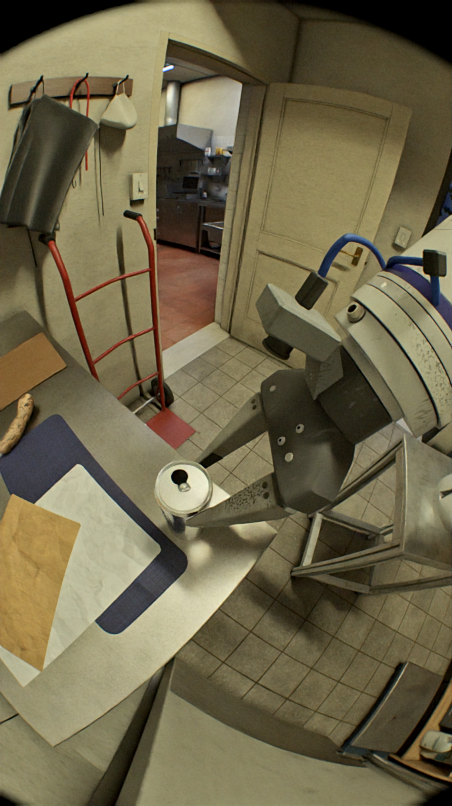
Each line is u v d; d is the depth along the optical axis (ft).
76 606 0.854
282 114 2.097
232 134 6.822
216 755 0.744
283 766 0.726
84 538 1.053
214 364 6.223
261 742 1.143
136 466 1.327
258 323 6.150
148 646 0.809
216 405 5.457
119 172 1.944
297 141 2.487
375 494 4.519
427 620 2.867
